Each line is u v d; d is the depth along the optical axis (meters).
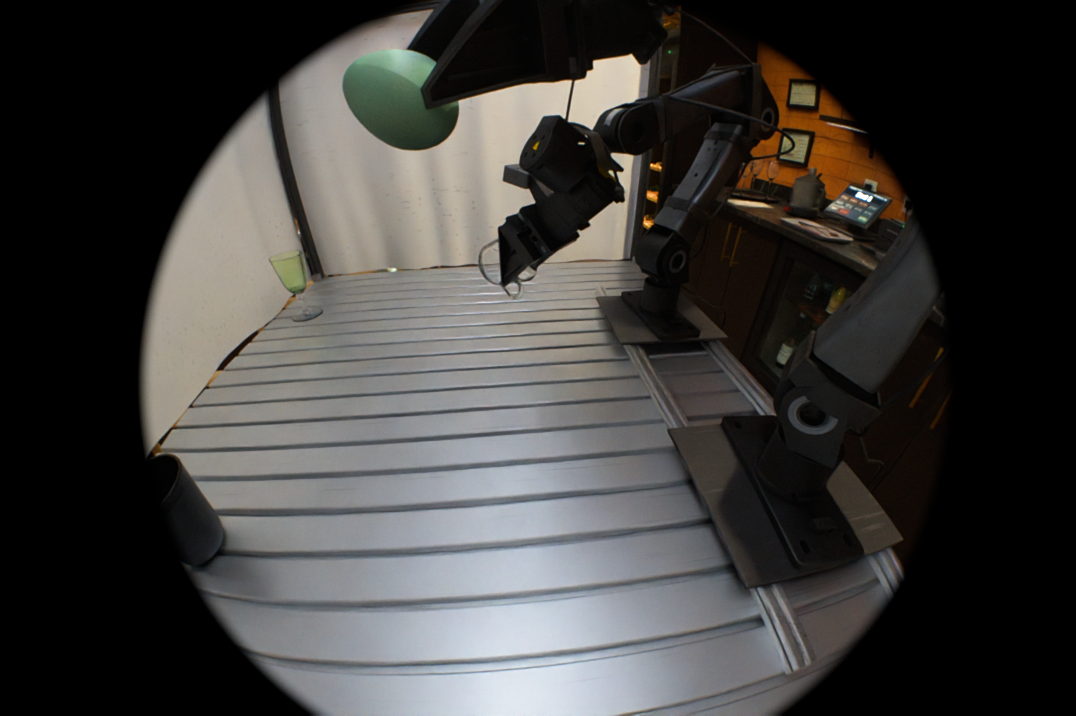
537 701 0.228
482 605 0.294
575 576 0.304
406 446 0.429
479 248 0.944
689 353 0.598
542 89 0.732
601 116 0.434
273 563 0.302
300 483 0.380
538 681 0.238
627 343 0.577
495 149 0.801
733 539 0.301
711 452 0.384
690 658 0.247
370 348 0.615
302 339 0.646
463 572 0.306
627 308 0.679
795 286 1.487
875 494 1.014
